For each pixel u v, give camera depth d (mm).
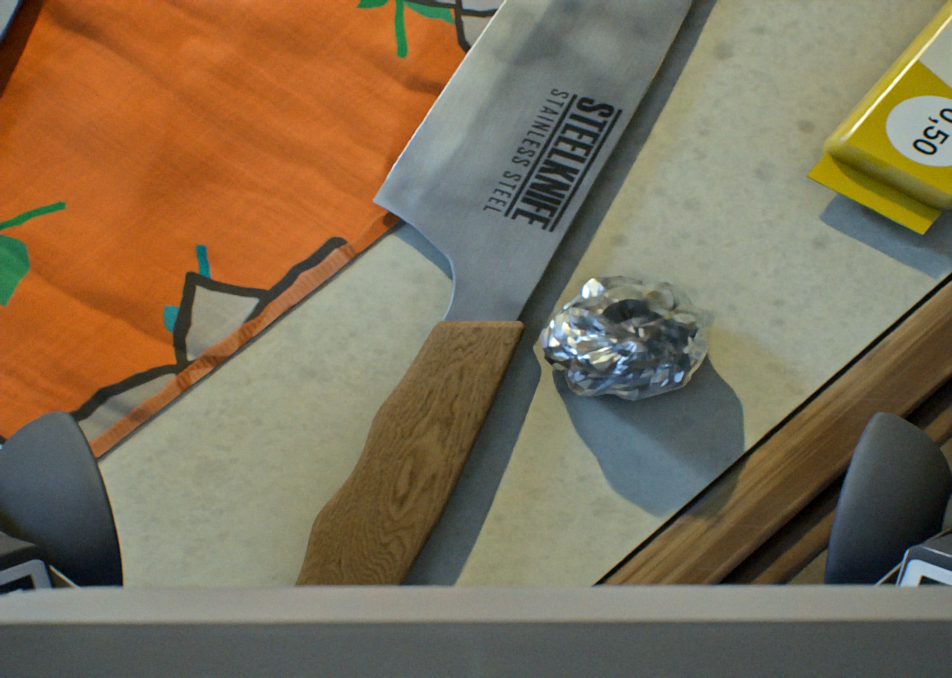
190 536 314
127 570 313
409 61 328
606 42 325
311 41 327
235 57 326
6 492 192
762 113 331
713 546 320
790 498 322
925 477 194
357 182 324
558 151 322
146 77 325
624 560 320
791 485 322
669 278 326
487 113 322
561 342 302
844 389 325
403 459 308
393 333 322
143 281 319
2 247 319
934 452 200
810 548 326
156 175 322
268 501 316
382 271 323
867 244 329
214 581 314
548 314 324
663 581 318
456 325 313
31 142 322
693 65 332
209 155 323
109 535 187
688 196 328
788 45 333
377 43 328
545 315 324
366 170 325
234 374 319
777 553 326
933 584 173
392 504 306
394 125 326
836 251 328
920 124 316
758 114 331
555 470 320
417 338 322
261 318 320
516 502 318
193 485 316
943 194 315
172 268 320
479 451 319
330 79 327
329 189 324
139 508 315
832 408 324
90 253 320
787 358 325
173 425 317
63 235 320
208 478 316
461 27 329
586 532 318
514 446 320
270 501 316
